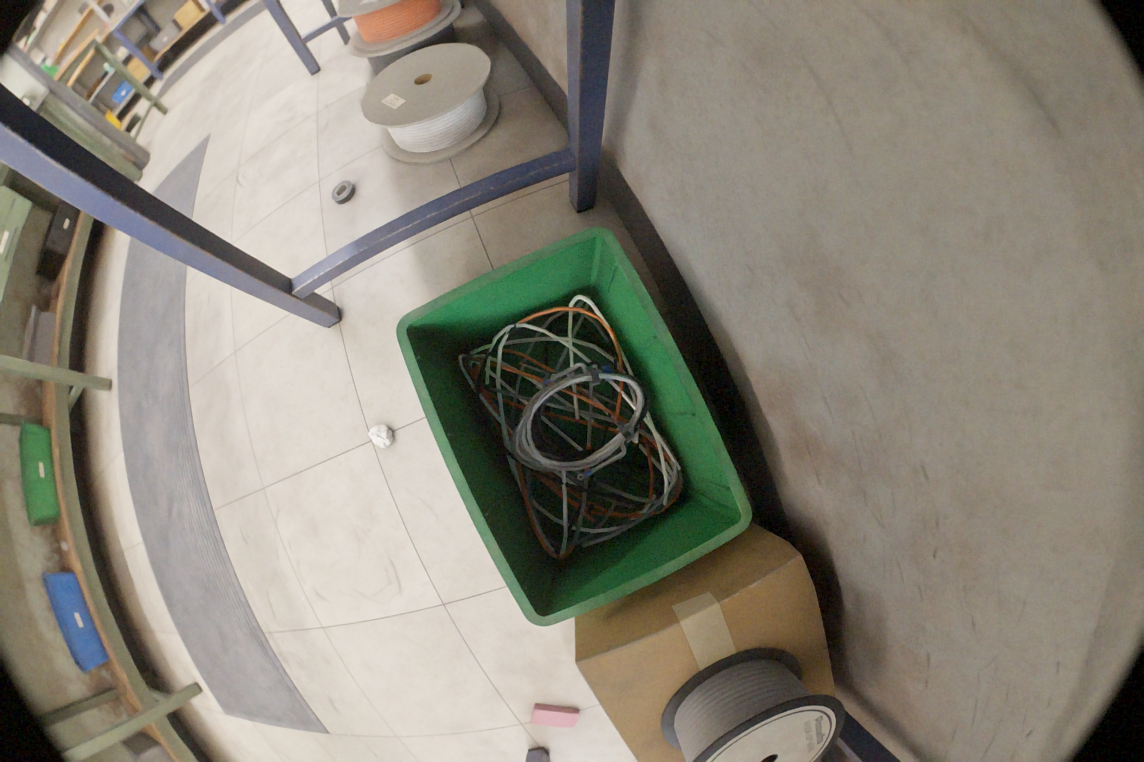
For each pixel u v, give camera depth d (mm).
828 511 341
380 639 521
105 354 634
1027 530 83
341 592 537
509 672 513
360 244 482
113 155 557
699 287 480
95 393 608
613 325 574
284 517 562
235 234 678
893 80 105
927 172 118
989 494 121
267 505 565
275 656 493
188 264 278
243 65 868
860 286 212
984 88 56
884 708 217
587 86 357
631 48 324
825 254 235
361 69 771
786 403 374
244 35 962
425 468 582
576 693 504
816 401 316
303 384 608
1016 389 97
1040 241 62
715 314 468
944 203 116
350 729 464
